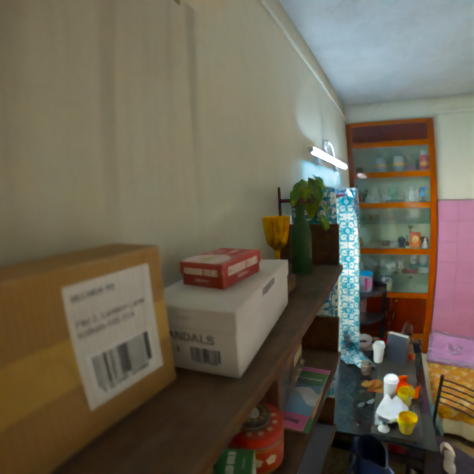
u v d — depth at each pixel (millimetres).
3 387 191
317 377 822
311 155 1526
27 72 299
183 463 229
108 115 416
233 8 765
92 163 396
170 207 555
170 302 398
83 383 251
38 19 307
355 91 2404
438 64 1764
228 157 751
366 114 2792
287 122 1180
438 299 2687
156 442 254
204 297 414
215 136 694
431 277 2680
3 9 277
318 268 904
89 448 243
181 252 585
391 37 1445
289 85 1221
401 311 2857
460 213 2499
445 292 2648
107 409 272
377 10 1203
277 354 423
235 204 785
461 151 2439
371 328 3023
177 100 564
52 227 342
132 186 469
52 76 327
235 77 781
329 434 942
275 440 503
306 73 1504
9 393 194
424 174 2589
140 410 303
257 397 338
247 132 848
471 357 2465
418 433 1369
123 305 302
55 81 332
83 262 264
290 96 1228
